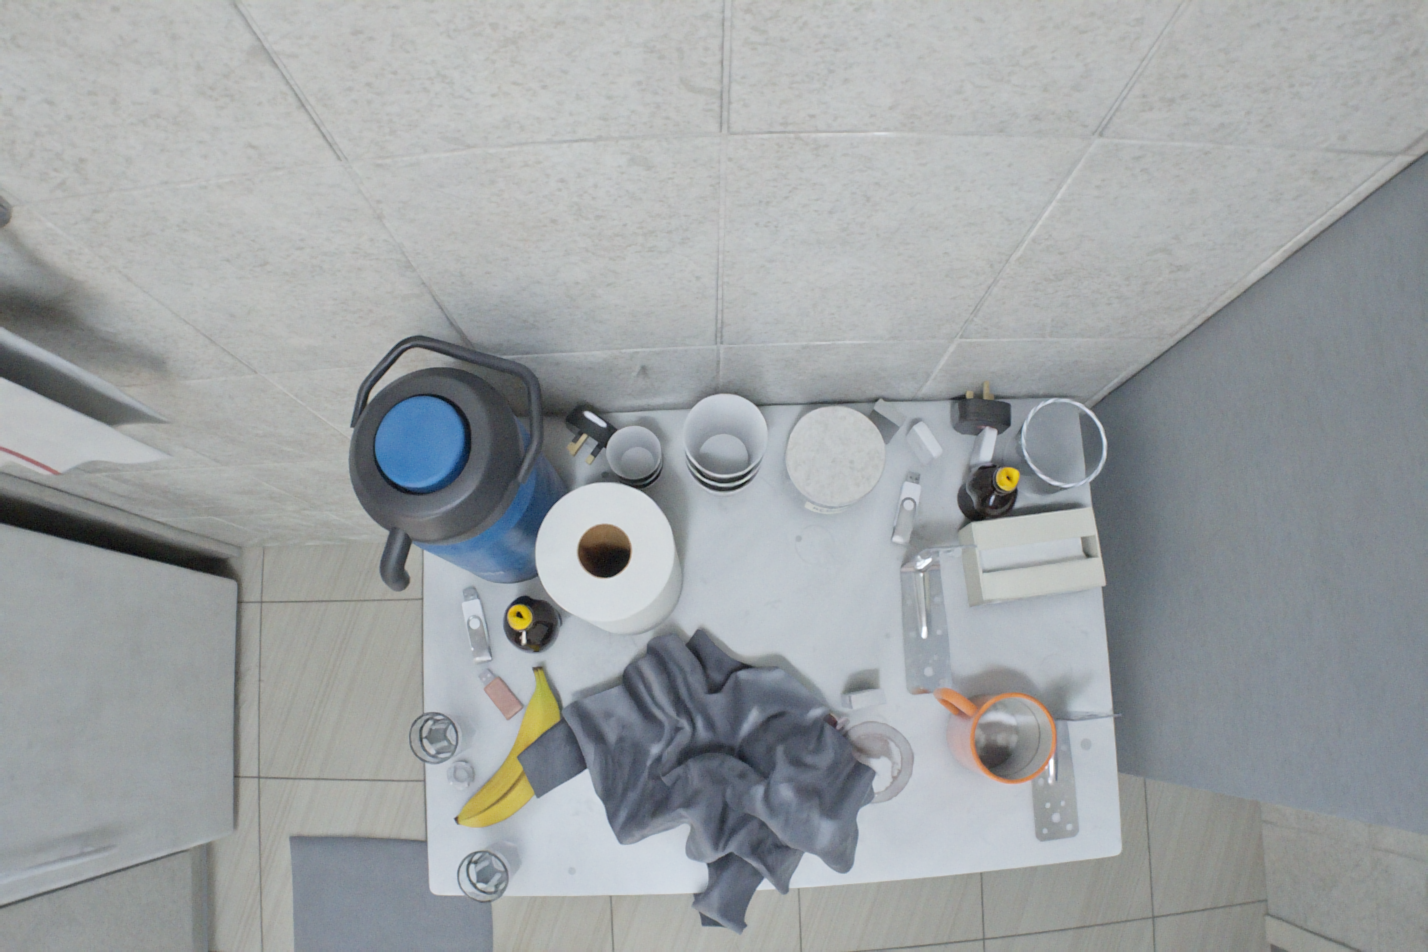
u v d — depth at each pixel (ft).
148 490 3.701
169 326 2.028
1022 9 1.138
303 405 2.712
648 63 1.251
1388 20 1.109
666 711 2.615
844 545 2.828
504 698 2.700
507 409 2.017
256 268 1.786
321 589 5.256
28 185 1.377
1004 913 4.834
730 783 2.495
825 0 1.127
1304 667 1.890
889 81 1.307
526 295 2.037
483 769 2.678
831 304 2.166
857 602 2.789
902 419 2.698
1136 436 2.740
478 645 2.726
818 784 2.467
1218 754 2.262
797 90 1.328
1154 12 1.130
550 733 2.597
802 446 2.600
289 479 3.640
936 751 2.687
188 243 1.650
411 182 1.525
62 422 1.854
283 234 1.660
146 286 1.810
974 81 1.303
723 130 1.439
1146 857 4.890
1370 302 1.622
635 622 2.329
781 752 2.459
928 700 2.722
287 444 3.116
